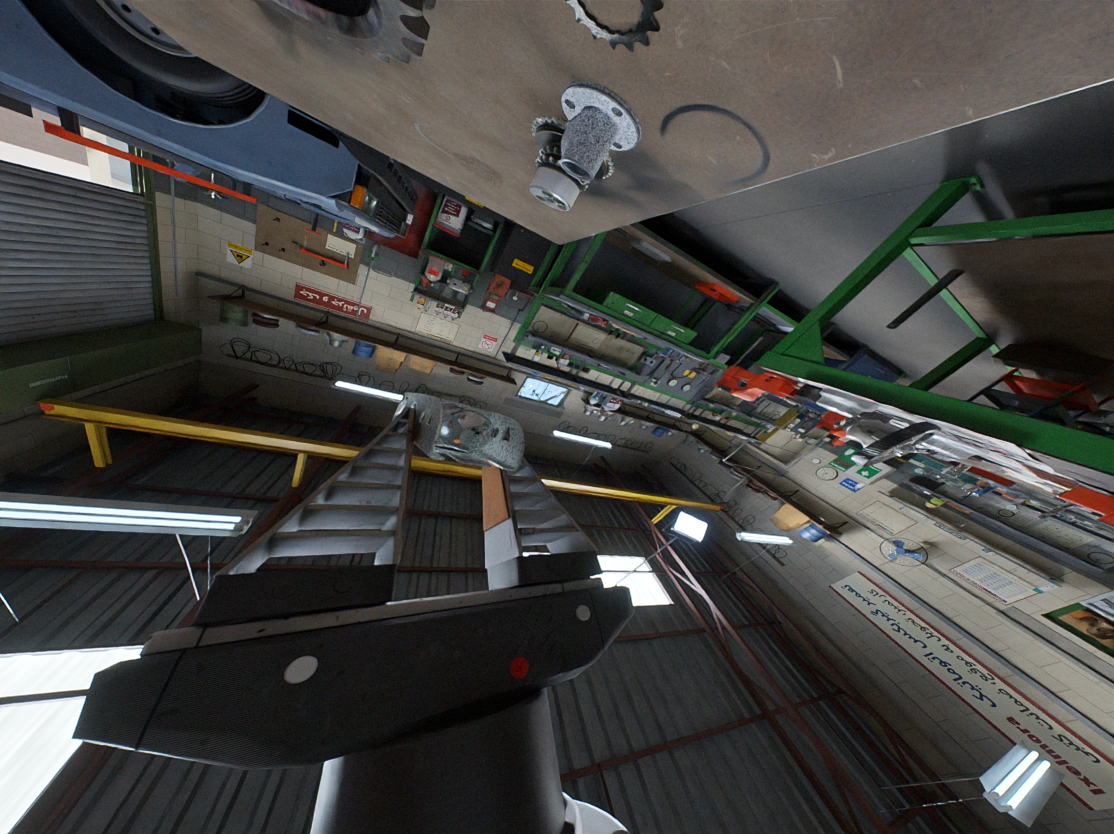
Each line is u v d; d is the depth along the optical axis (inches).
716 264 101.02
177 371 163.79
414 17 7.53
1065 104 27.56
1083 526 124.12
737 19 5.95
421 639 3.20
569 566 4.95
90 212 99.00
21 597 85.38
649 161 11.55
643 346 125.70
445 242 165.61
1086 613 192.23
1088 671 114.03
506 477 5.76
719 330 128.39
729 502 250.01
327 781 2.67
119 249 111.67
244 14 13.00
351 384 160.18
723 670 149.97
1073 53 4.62
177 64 45.45
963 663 136.17
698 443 292.93
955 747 130.67
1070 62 4.73
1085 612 192.58
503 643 3.55
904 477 171.54
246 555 3.13
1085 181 32.97
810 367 45.37
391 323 185.87
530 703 3.17
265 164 53.23
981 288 44.93
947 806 128.07
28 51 42.11
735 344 134.77
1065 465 27.54
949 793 118.62
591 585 5.36
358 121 20.13
